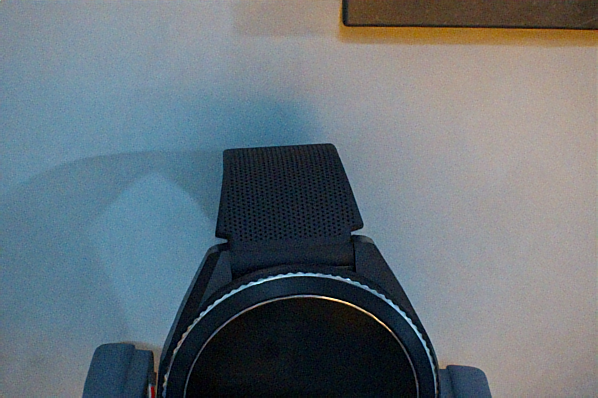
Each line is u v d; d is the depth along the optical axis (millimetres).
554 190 267
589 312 278
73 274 265
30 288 265
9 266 263
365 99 256
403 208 265
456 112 259
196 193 261
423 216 266
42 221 260
